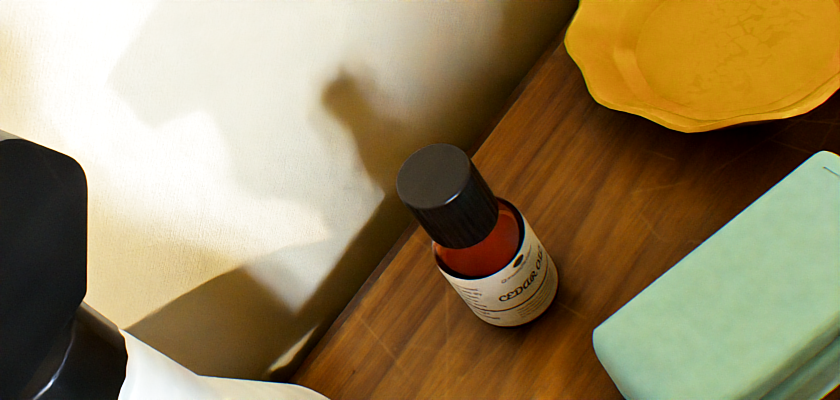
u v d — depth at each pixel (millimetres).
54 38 265
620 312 252
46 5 261
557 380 285
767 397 234
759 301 234
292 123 329
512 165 340
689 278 247
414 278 335
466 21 365
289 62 319
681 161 304
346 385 324
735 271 242
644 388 240
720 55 314
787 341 225
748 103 298
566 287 301
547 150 335
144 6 279
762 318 231
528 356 294
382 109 354
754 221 246
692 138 307
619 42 335
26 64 263
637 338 245
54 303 177
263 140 324
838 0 301
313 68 327
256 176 328
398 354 320
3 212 166
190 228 318
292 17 314
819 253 233
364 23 334
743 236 246
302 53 321
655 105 312
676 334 240
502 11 376
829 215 237
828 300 225
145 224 306
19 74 263
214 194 319
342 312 347
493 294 281
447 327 316
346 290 377
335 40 328
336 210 358
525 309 288
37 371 178
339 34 328
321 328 375
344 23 328
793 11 308
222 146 314
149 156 298
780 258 237
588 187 318
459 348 309
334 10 323
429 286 329
